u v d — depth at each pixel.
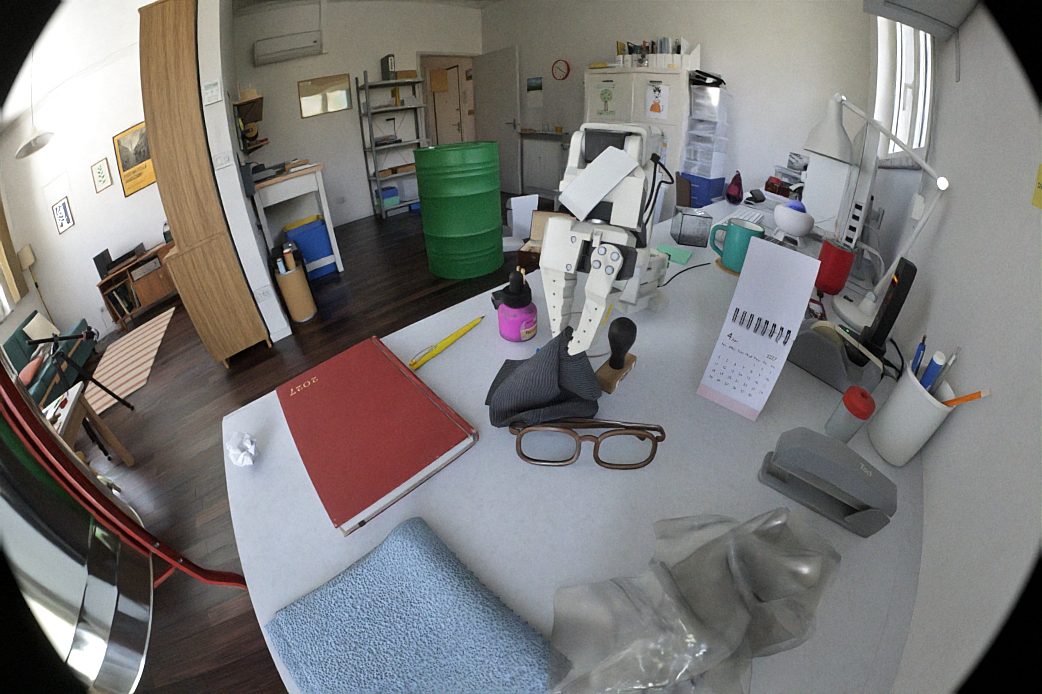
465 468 0.273
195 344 1.693
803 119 1.680
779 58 1.553
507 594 0.184
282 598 0.156
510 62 3.440
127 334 1.824
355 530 0.217
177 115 0.780
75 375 1.149
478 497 0.250
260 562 0.176
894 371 0.322
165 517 0.698
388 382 0.334
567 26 2.765
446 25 3.278
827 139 0.403
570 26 2.742
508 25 3.276
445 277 2.294
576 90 3.157
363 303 2.048
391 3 2.665
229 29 1.229
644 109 2.318
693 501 0.233
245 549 0.181
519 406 0.303
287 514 0.218
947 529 0.092
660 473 0.260
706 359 0.382
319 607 0.152
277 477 0.247
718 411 0.312
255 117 2.130
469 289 2.150
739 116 2.089
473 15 3.405
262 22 1.849
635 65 2.226
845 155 0.391
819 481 0.195
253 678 0.375
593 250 0.227
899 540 0.136
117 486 0.675
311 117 2.880
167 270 2.100
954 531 0.081
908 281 0.249
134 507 0.662
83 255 1.375
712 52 1.940
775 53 1.552
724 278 0.572
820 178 0.920
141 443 0.945
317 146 3.106
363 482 0.235
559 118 3.518
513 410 0.307
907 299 0.394
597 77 2.463
